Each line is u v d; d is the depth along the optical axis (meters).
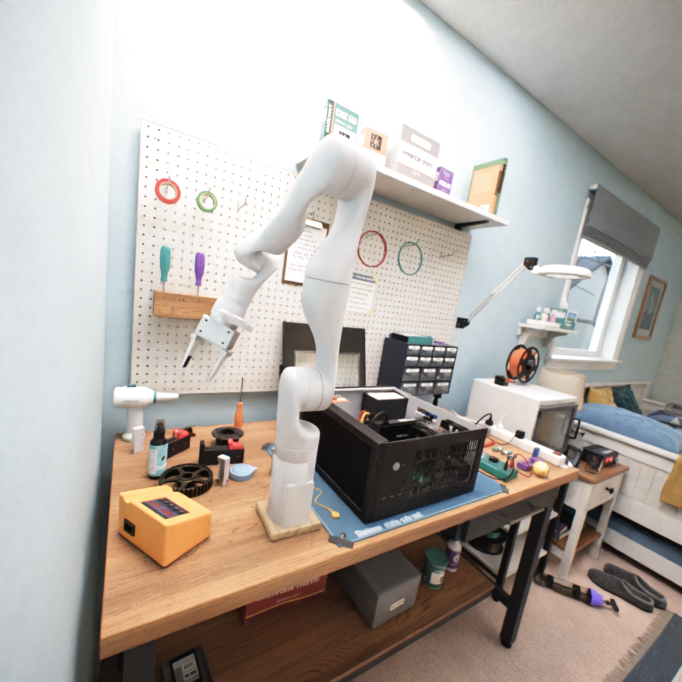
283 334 1.208
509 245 1.847
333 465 0.879
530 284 2.036
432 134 1.412
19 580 0.196
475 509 0.904
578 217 2.153
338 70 1.148
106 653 0.464
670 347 3.590
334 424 0.881
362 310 1.391
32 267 0.199
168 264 0.945
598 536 1.967
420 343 1.427
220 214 1.054
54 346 0.270
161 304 0.944
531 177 1.817
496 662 1.319
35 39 0.189
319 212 1.199
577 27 1.263
